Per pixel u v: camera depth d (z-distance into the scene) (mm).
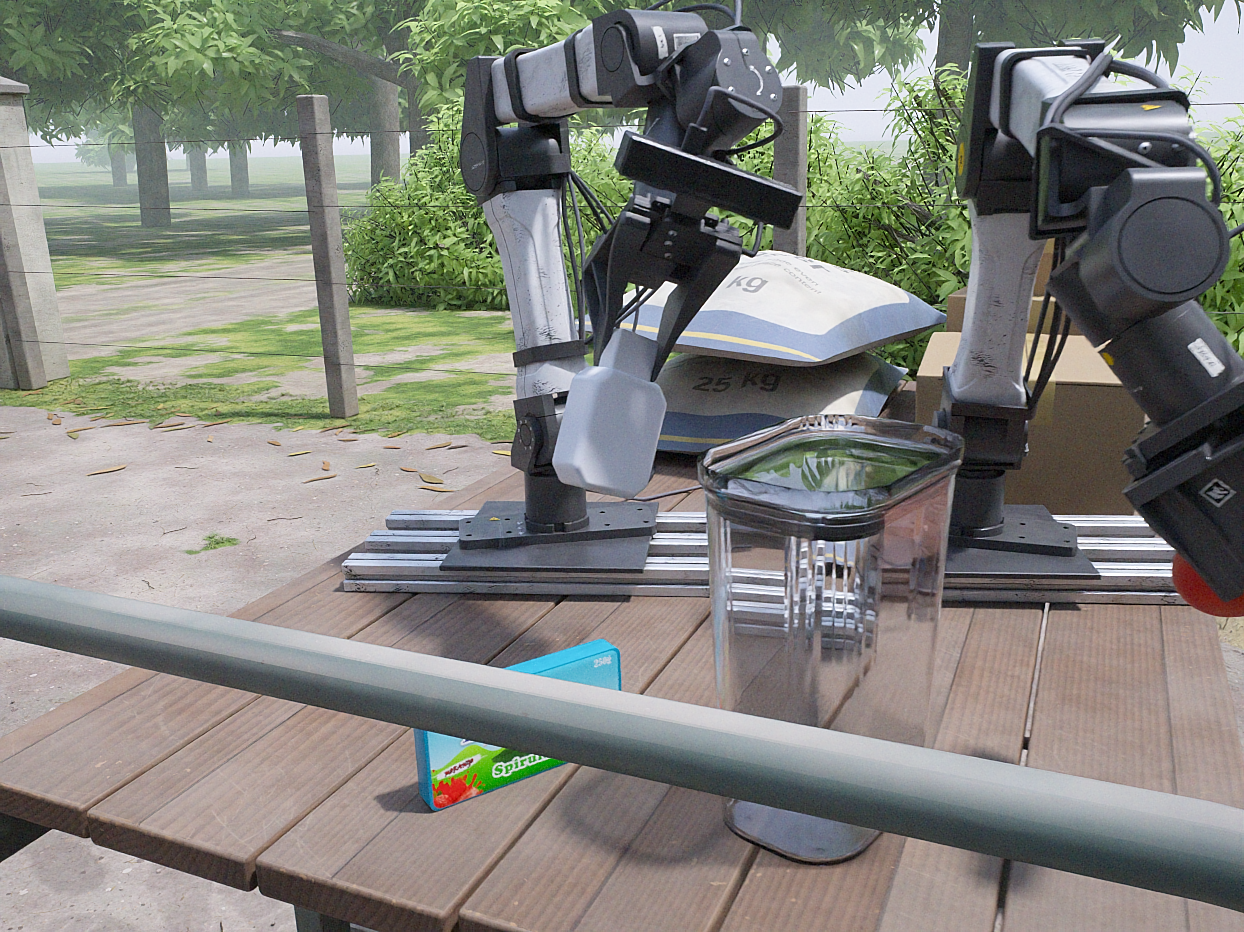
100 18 13762
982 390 963
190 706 852
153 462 4294
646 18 800
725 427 1446
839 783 330
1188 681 849
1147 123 598
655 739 354
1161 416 606
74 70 13211
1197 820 296
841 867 641
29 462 4342
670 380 1553
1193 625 945
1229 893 290
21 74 13737
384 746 791
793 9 15698
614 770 366
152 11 14482
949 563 1001
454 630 974
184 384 5745
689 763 349
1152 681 850
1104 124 601
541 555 1048
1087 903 606
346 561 1062
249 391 5577
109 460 4340
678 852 658
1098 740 769
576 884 632
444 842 674
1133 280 531
